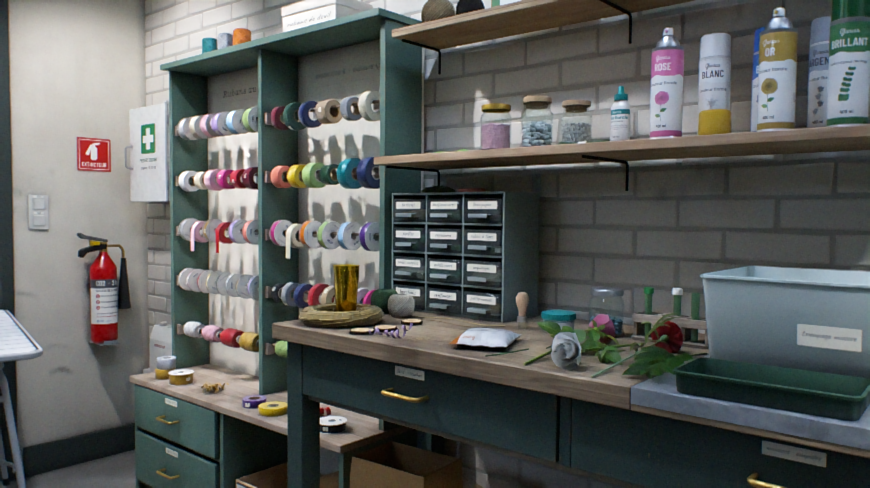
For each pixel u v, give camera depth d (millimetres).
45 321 3078
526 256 1857
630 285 1792
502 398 1333
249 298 2623
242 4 2845
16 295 2986
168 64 2791
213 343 3005
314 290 2305
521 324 1689
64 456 3148
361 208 2379
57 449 3124
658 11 1719
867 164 1442
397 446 1913
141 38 3356
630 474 1167
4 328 2463
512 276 1811
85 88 3169
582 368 1259
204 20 3030
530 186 1975
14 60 2946
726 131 1374
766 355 1160
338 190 2453
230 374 2829
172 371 2685
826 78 1366
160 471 2609
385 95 2064
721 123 1371
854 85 1234
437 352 1398
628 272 1791
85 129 3176
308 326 1699
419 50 2168
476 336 1439
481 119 2078
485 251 1937
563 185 1906
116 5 3260
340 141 2438
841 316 1082
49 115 3058
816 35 1380
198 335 2833
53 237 3090
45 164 3054
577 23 1864
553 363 1299
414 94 2159
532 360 1298
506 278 1791
